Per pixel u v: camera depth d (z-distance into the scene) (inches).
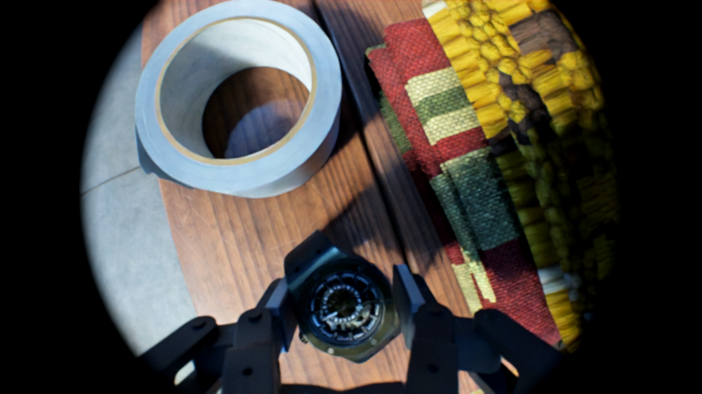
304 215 6.09
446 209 5.28
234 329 3.15
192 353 2.52
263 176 4.36
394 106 5.42
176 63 4.61
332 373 5.74
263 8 4.71
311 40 4.72
